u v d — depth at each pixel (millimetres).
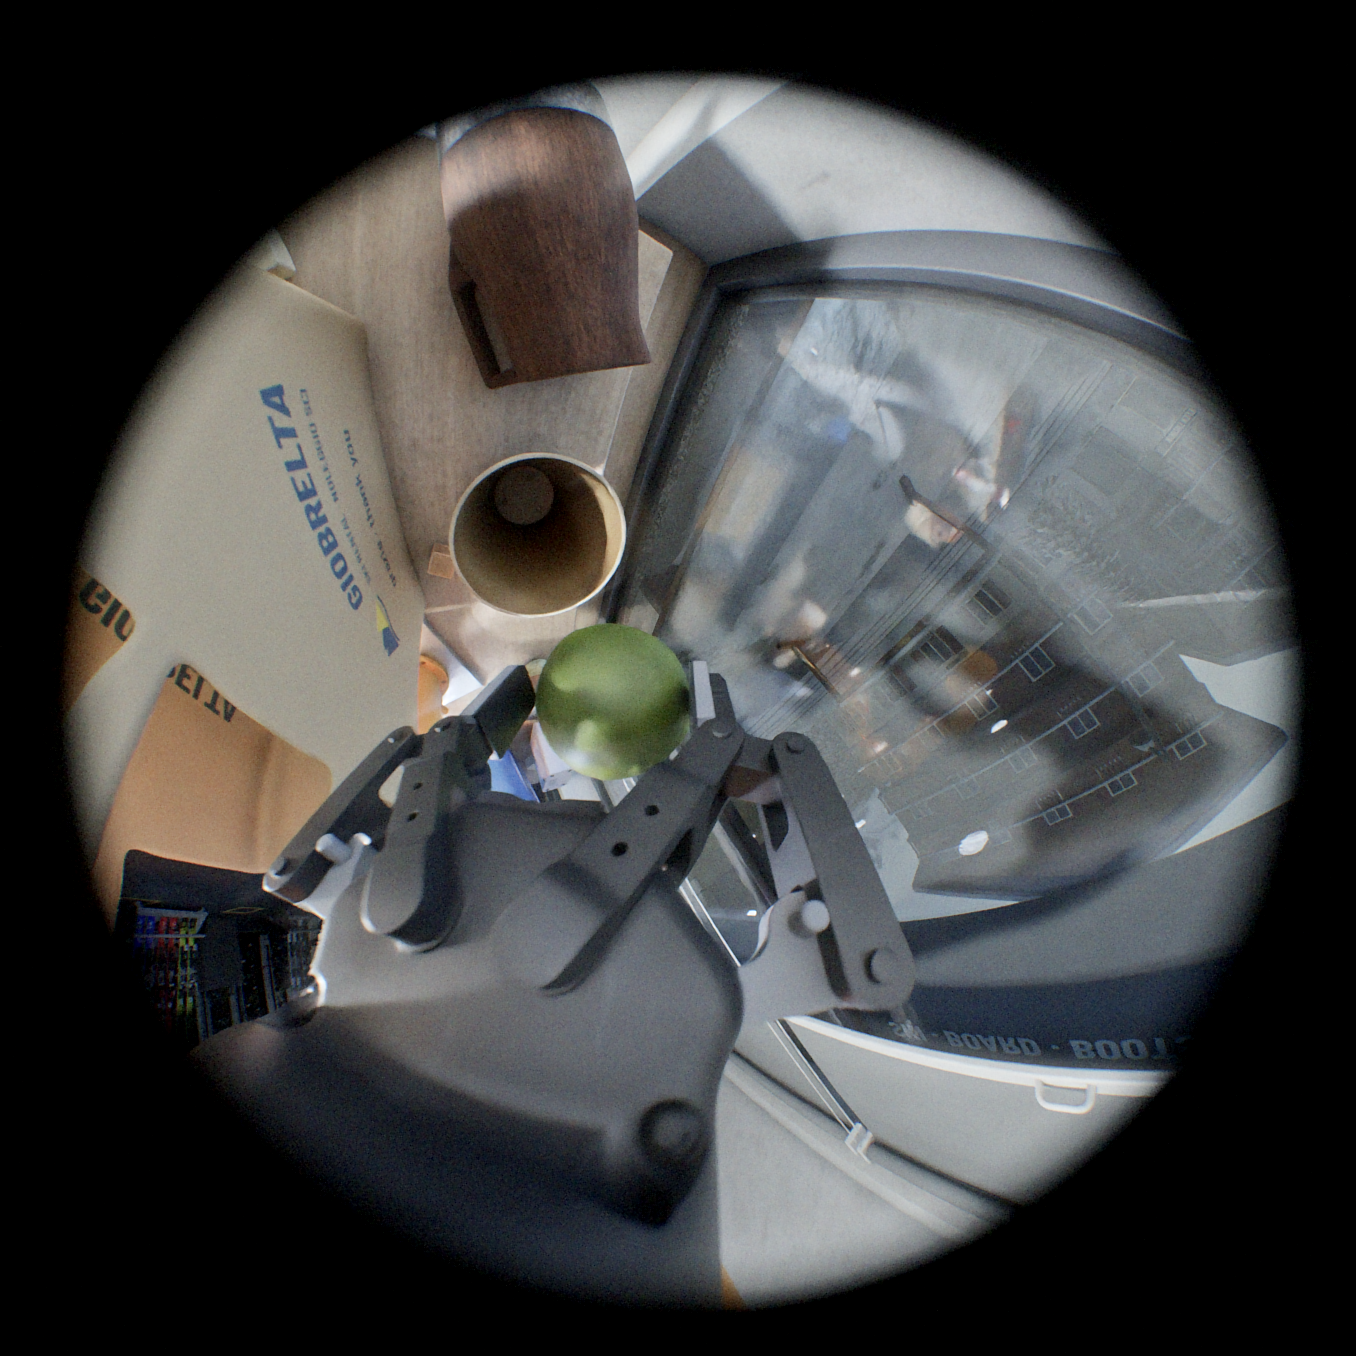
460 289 70
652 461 559
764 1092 443
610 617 935
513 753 690
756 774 66
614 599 878
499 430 189
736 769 67
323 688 81
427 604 285
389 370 94
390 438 135
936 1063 125
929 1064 131
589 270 69
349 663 107
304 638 70
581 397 202
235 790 73
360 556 123
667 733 101
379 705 135
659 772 53
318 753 70
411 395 120
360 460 106
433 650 327
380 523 151
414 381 113
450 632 337
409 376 107
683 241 189
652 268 113
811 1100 335
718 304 290
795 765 59
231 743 78
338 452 80
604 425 238
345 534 102
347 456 90
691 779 52
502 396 165
